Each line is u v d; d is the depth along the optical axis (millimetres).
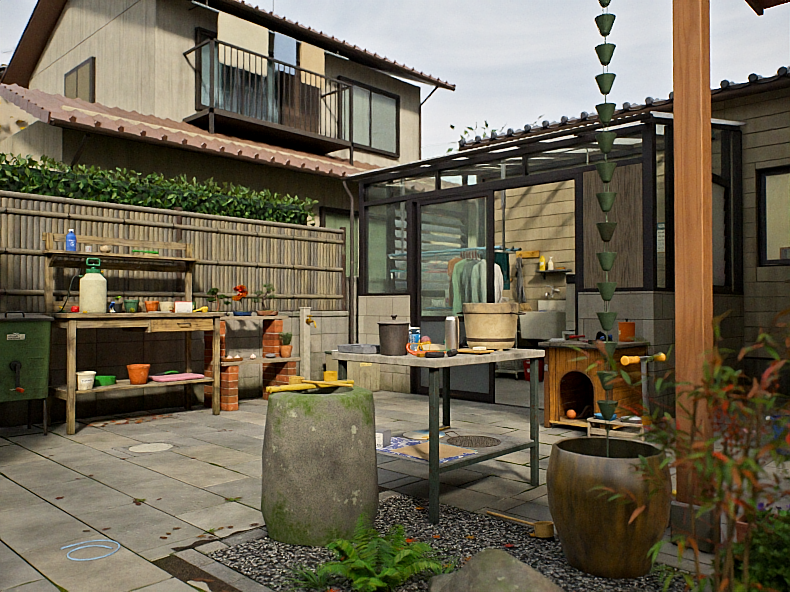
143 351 5640
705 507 1189
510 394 6644
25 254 4993
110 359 5431
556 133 5355
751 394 1256
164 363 5775
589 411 4826
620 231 5164
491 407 5793
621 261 5155
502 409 5679
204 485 3259
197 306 6044
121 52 10672
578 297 5408
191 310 5243
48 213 5106
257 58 10497
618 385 4582
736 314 6460
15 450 4056
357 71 12883
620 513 2076
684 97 2448
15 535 2543
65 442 4297
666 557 2319
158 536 2533
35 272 5048
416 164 6435
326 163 10163
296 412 2416
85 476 3431
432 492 2677
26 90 8082
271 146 10671
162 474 3490
